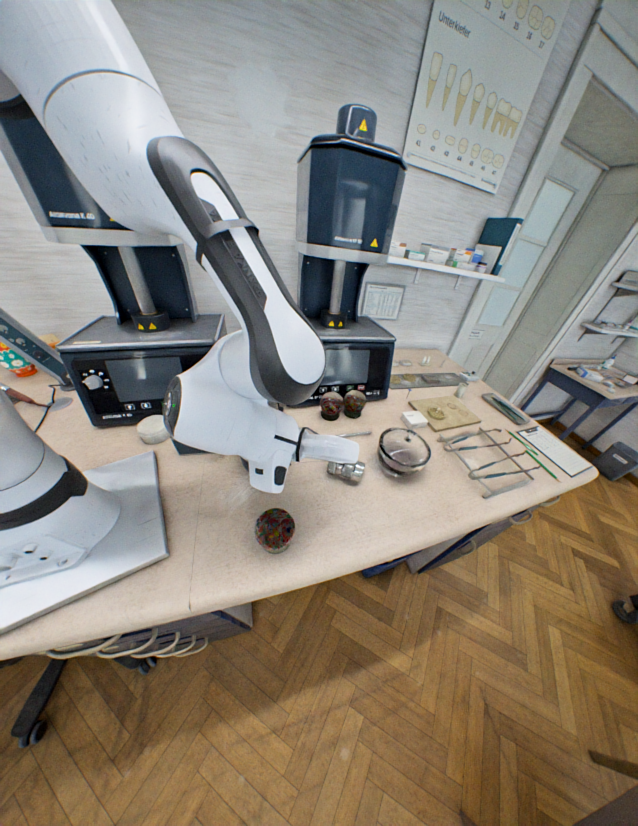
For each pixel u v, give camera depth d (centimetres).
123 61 14.0
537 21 56.2
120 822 55.4
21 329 54.6
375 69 57.2
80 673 77.8
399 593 116.0
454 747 75.1
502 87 64.8
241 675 85.4
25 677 73.9
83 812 55.5
